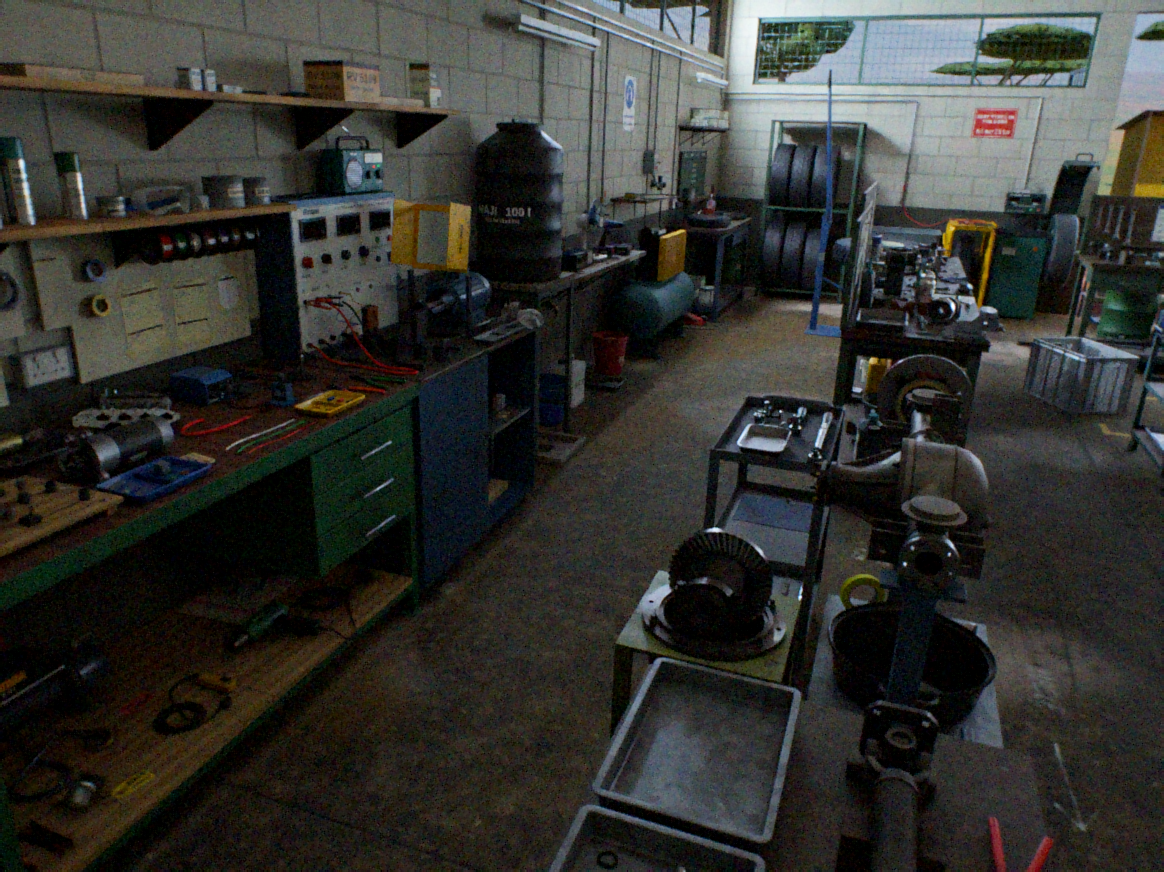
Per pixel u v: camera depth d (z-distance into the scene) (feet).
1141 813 7.665
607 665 9.562
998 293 29.320
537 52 16.375
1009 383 21.453
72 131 7.603
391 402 9.040
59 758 7.184
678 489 14.388
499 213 14.072
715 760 4.106
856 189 31.553
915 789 3.522
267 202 9.114
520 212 14.010
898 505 6.296
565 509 13.490
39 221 6.997
